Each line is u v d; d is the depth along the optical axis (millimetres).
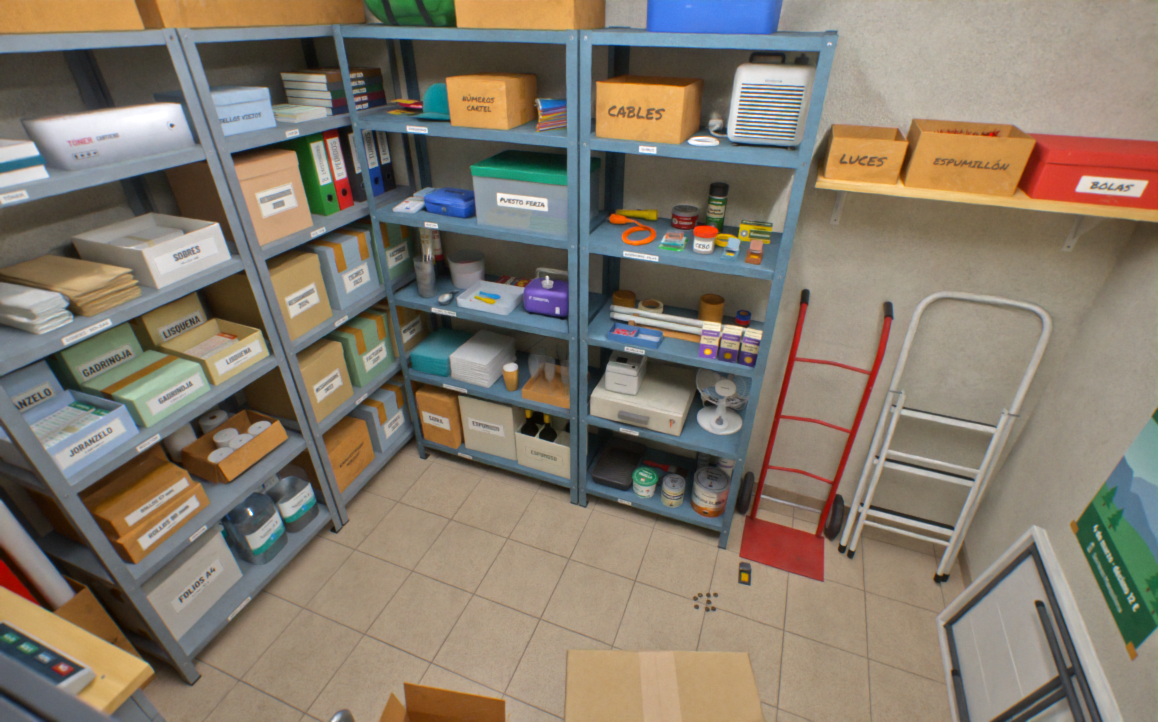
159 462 1860
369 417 2647
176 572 1891
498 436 2682
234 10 1699
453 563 2377
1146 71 1508
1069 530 1693
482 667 2004
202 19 1616
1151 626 1304
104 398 1664
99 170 1384
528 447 2623
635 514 2614
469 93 1845
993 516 2195
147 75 1844
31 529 1778
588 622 2153
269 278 1905
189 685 1944
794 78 1524
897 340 2115
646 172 2140
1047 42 1550
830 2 1678
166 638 1810
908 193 1578
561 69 2062
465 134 1896
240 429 2226
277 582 2293
